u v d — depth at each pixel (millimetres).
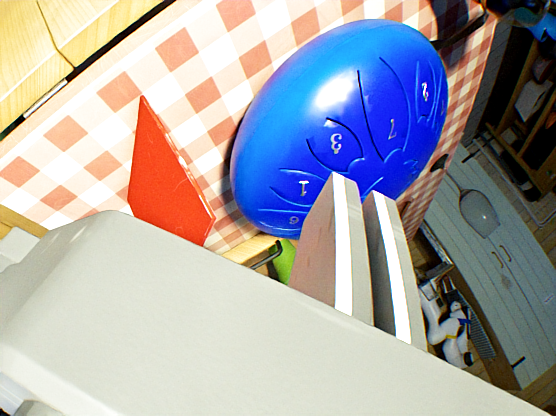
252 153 311
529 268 1389
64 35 317
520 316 1356
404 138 242
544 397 1219
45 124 341
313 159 272
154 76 324
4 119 365
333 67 237
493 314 1514
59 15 345
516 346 1317
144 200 393
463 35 311
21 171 383
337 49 235
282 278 653
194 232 280
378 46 219
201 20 283
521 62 1447
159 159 325
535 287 1321
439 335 1571
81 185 425
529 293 1346
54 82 345
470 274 1721
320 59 244
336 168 269
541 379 1290
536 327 1240
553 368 1237
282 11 286
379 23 226
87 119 348
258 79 351
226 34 299
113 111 347
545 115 1257
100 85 319
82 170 405
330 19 298
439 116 241
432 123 240
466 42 342
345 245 58
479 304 1618
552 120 1292
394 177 273
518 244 1494
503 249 1576
